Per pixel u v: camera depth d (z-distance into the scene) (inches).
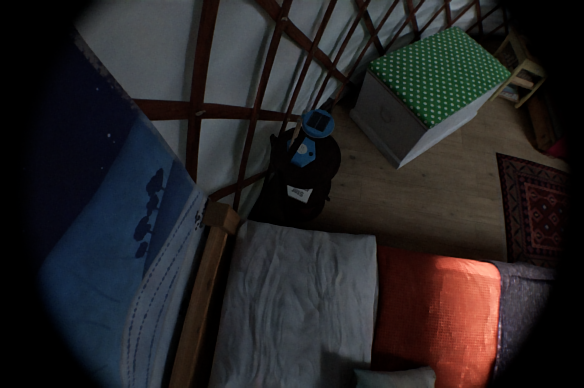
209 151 31.57
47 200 9.32
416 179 64.98
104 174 12.07
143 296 18.11
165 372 22.80
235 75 28.84
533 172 65.57
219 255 28.93
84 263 12.02
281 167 28.44
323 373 22.56
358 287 26.35
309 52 38.93
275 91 40.48
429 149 68.40
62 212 10.20
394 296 32.06
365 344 24.39
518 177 64.99
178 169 19.05
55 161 9.36
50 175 9.25
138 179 14.51
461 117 61.82
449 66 53.87
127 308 16.11
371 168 66.20
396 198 63.03
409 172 65.74
